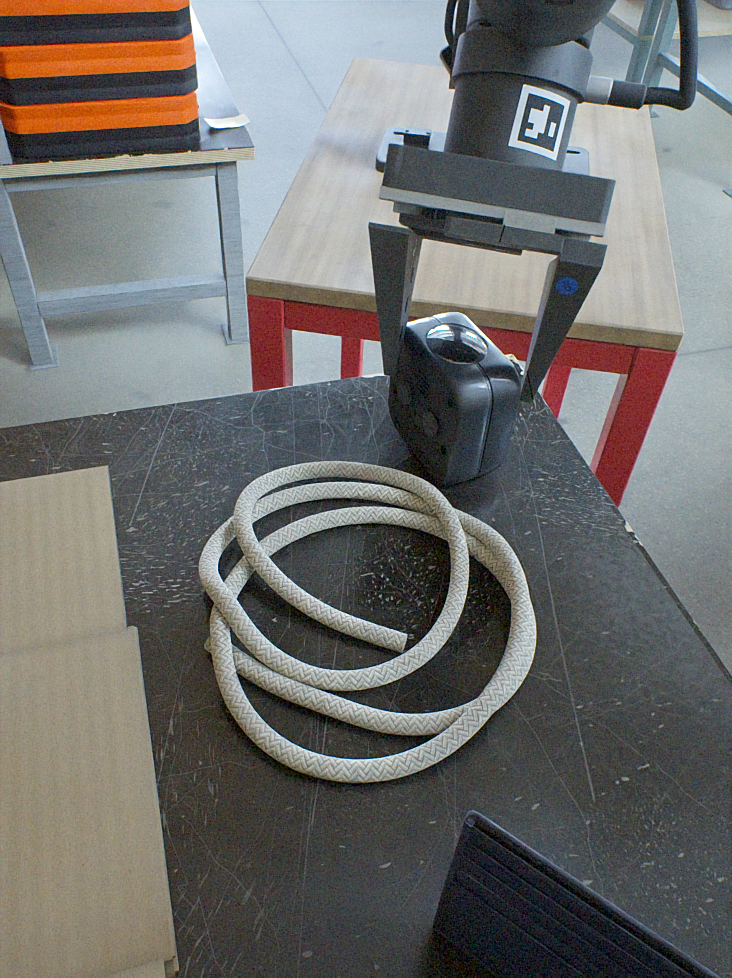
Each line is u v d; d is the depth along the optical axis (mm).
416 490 460
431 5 3627
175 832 340
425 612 421
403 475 467
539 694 391
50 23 1364
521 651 387
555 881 250
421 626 415
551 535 461
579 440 1727
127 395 1761
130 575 429
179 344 1892
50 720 363
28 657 385
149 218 2274
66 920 309
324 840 340
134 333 1913
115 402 1744
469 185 372
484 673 398
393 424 519
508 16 329
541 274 646
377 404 531
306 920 319
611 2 329
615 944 246
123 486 472
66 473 467
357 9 3549
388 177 376
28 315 1723
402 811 350
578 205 368
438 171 373
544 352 420
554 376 1166
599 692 393
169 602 418
